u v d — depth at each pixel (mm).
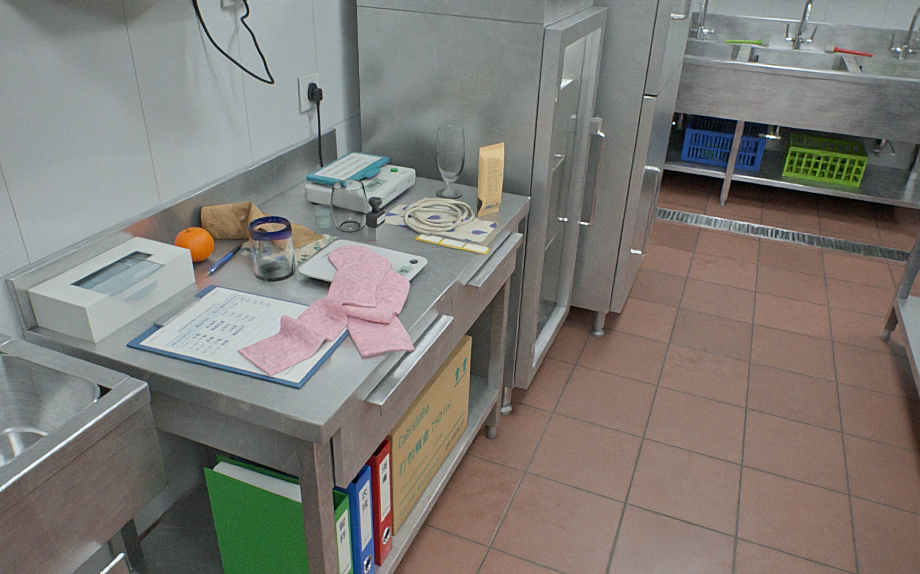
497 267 1577
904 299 2670
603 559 1785
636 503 1959
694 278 3188
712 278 3196
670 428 2251
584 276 2607
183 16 1373
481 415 1960
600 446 2161
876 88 3457
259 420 1047
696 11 4227
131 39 1270
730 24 4169
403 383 1190
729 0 4136
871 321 2908
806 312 2953
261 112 1659
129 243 1329
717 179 4400
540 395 2376
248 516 1319
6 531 826
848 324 2879
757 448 2183
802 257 3433
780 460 2139
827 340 2763
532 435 2194
